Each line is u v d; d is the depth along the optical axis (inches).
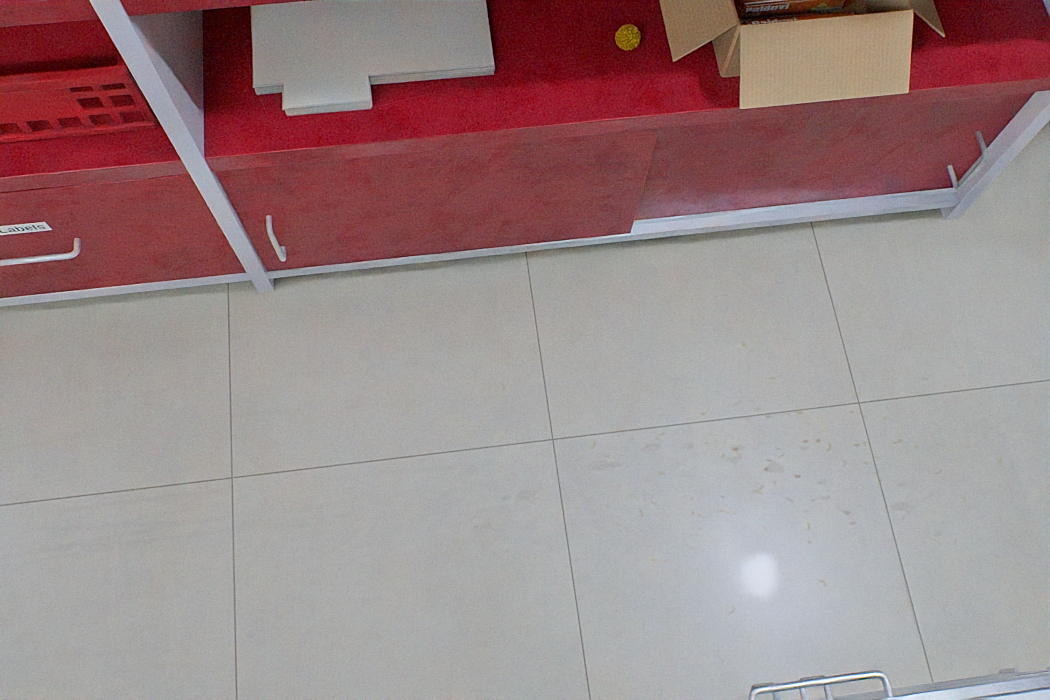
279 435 72.44
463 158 62.64
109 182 59.55
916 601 69.26
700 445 73.03
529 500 71.16
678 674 67.03
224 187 62.17
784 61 57.79
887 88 59.04
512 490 71.40
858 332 76.74
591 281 77.73
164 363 74.26
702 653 67.58
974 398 74.98
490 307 76.68
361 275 77.39
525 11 63.02
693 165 69.50
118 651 66.60
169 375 73.92
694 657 67.47
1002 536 71.13
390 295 76.82
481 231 72.44
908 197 78.17
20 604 67.55
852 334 76.66
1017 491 72.39
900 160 72.85
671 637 67.91
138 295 76.25
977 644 68.29
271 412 73.07
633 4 63.46
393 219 68.97
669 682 66.82
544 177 66.23
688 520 70.94
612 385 74.58
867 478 72.45
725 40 59.65
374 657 66.90
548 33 62.43
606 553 69.91
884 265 78.96
